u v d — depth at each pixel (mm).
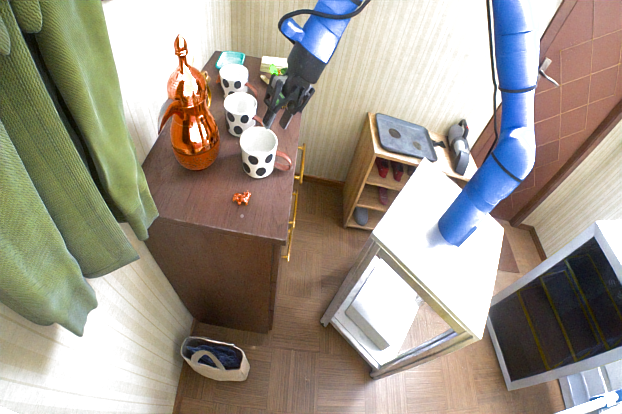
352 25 1016
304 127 1416
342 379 1096
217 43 912
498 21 394
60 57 163
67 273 227
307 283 1326
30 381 254
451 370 1203
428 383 1148
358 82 1207
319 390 1052
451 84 1165
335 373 1106
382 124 1275
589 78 1020
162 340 740
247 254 593
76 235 234
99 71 218
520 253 1812
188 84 425
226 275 689
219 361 721
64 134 176
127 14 392
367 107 1304
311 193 1670
